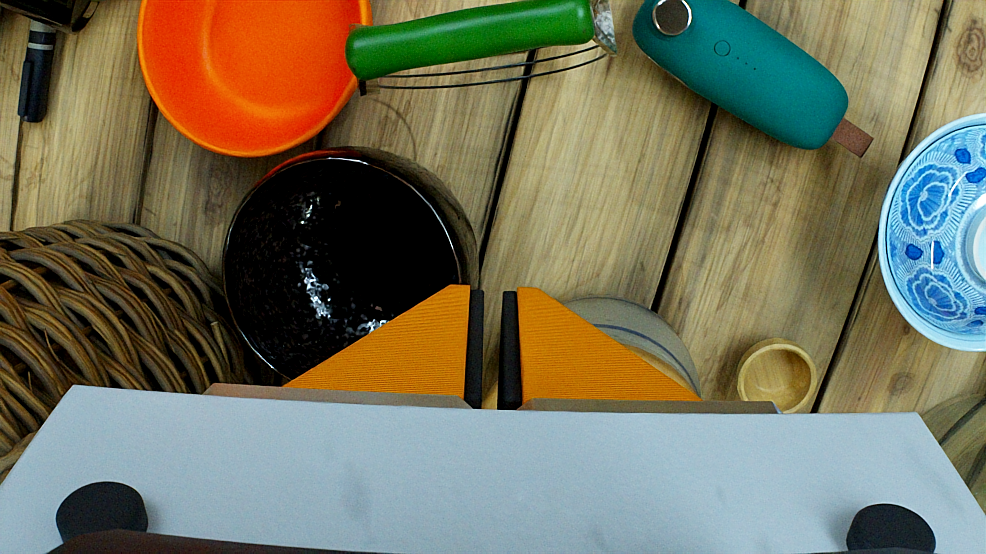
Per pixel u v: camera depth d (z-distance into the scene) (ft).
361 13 1.190
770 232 1.346
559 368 0.312
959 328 1.126
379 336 0.329
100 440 0.184
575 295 1.426
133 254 1.298
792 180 1.318
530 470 0.185
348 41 0.945
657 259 1.388
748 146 1.317
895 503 0.174
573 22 0.899
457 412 0.204
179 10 1.318
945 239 1.053
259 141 1.323
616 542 0.164
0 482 0.754
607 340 0.333
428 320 0.343
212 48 1.382
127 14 1.424
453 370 0.307
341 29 1.341
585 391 0.297
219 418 0.196
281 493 0.173
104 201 1.528
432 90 1.376
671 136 1.333
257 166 1.458
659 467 0.187
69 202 1.542
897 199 1.111
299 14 1.345
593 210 1.385
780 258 1.354
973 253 1.025
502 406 0.319
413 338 0.328
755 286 1.373
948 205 1.045
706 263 1.376
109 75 1.460
